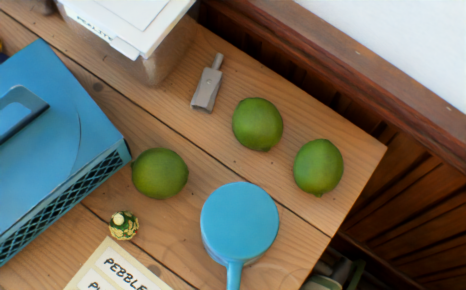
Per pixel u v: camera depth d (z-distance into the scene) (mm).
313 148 693
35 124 643
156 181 674
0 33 790
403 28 589
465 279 1070
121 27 625
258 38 780
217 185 732
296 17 676
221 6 755
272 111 706
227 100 768
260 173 739
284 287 696
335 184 696
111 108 759
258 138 700
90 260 697
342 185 738
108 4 632
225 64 784
